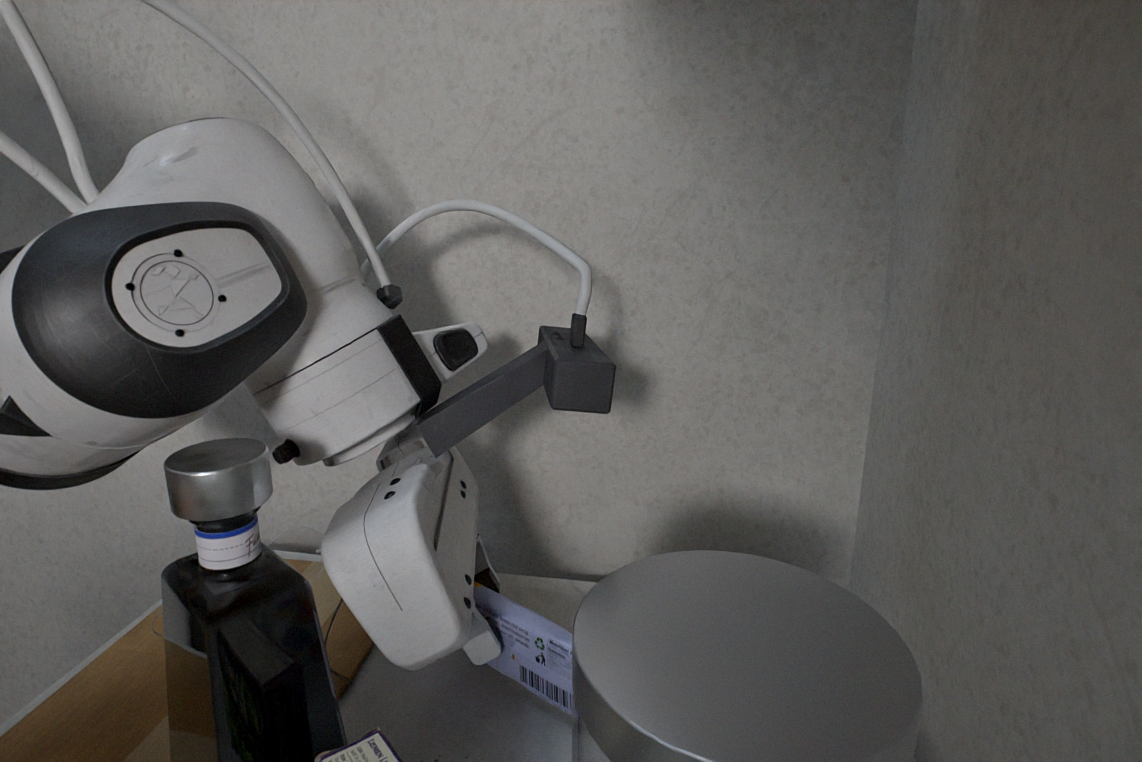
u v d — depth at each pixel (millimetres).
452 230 498
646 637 226
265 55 491
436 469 366
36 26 519
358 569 293
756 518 509
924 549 366
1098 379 224
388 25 470
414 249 507
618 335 494
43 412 252
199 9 492
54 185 281
